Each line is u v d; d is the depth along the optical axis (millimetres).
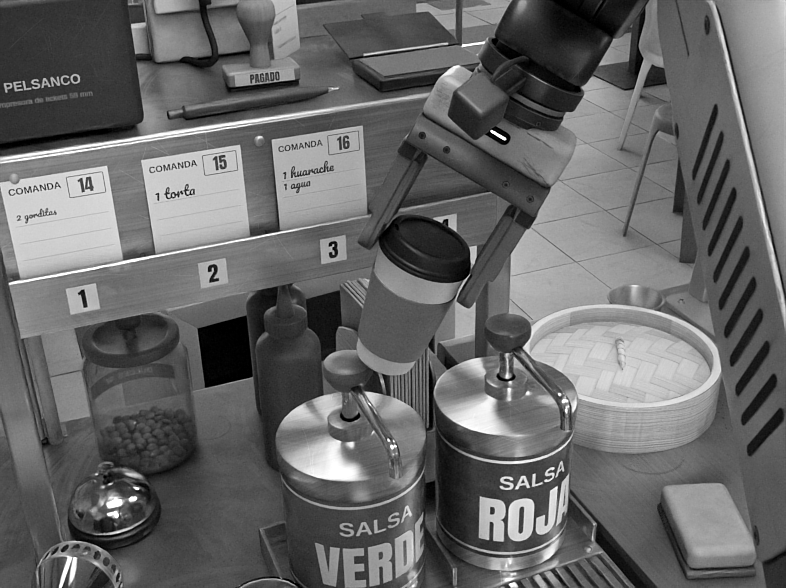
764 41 207
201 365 1497
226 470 1007
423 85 833
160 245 777
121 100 739
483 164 634
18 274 750
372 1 995
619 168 4170
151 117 782
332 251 825
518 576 856
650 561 880
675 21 258
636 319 1160
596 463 1001
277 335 934
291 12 925
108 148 735
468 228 866
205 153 762
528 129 620
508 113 612
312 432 795
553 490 832
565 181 4063
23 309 748
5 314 766
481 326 958
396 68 839
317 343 955
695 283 1266
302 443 784
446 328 1697
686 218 3354
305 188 804
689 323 1126
